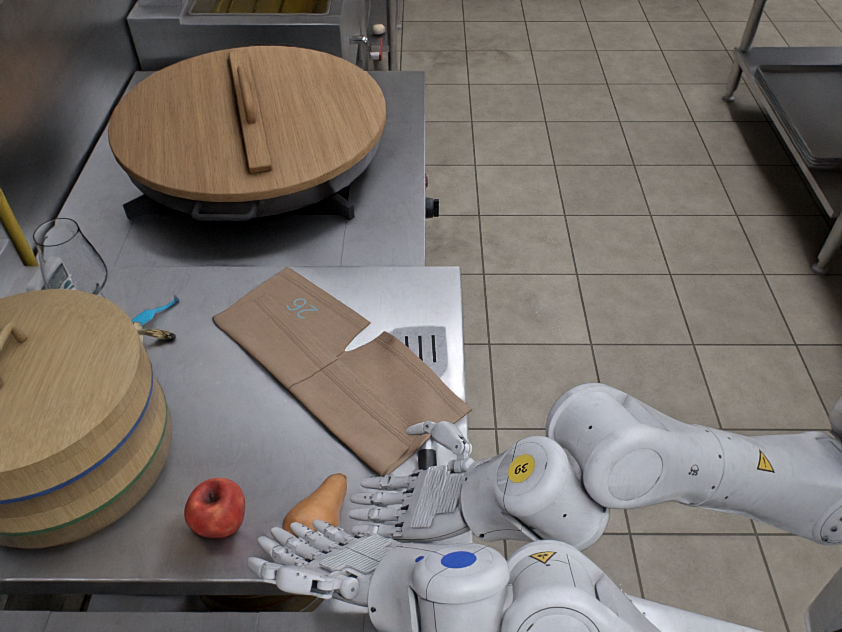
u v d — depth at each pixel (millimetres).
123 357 888
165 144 1404
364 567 668
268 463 995
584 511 670
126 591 903
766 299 2326
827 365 2140
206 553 907
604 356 2167
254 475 982
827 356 2164
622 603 588
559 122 3030
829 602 829
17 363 864
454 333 1155
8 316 921
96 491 876
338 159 1368
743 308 2299
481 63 3371
